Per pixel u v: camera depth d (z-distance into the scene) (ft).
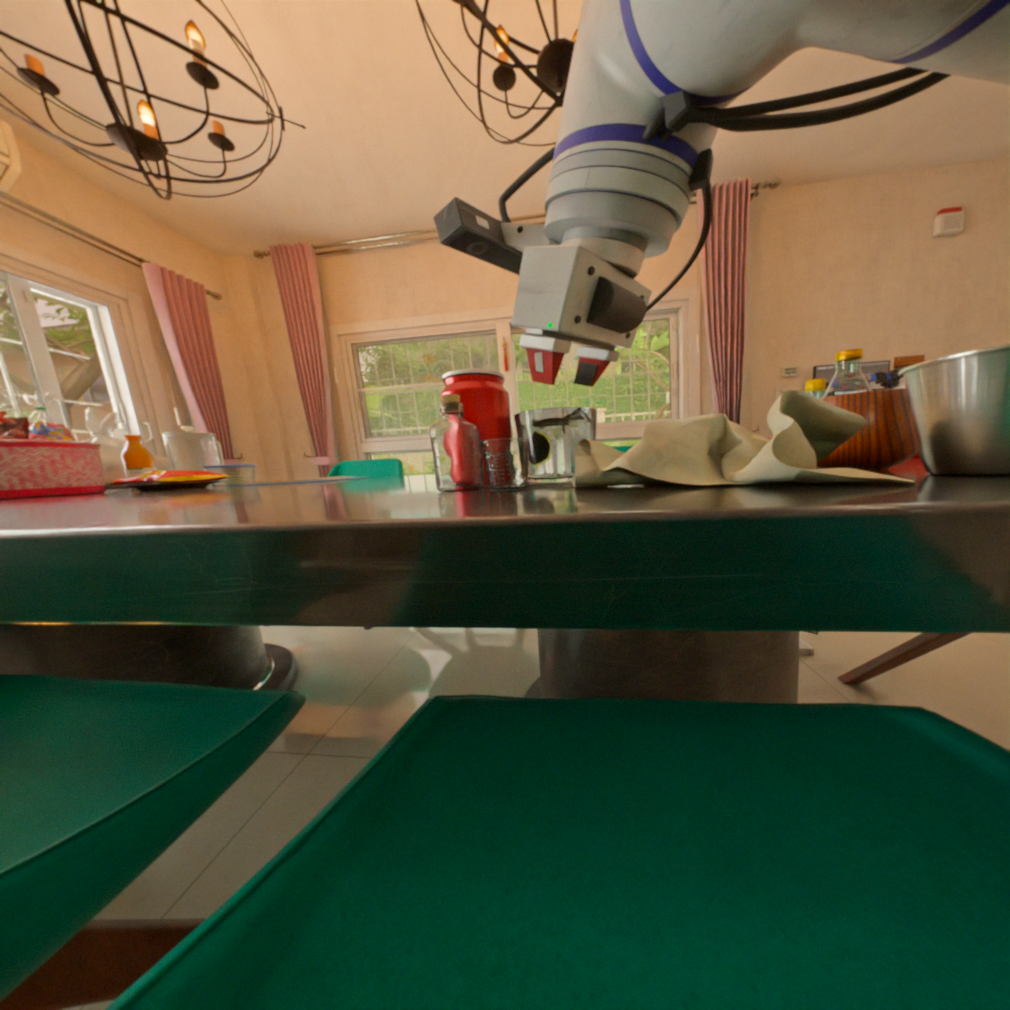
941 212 6.111
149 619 0.516
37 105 4.417
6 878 0.571
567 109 0.685
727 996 0.517
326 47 3.965
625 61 0.577
